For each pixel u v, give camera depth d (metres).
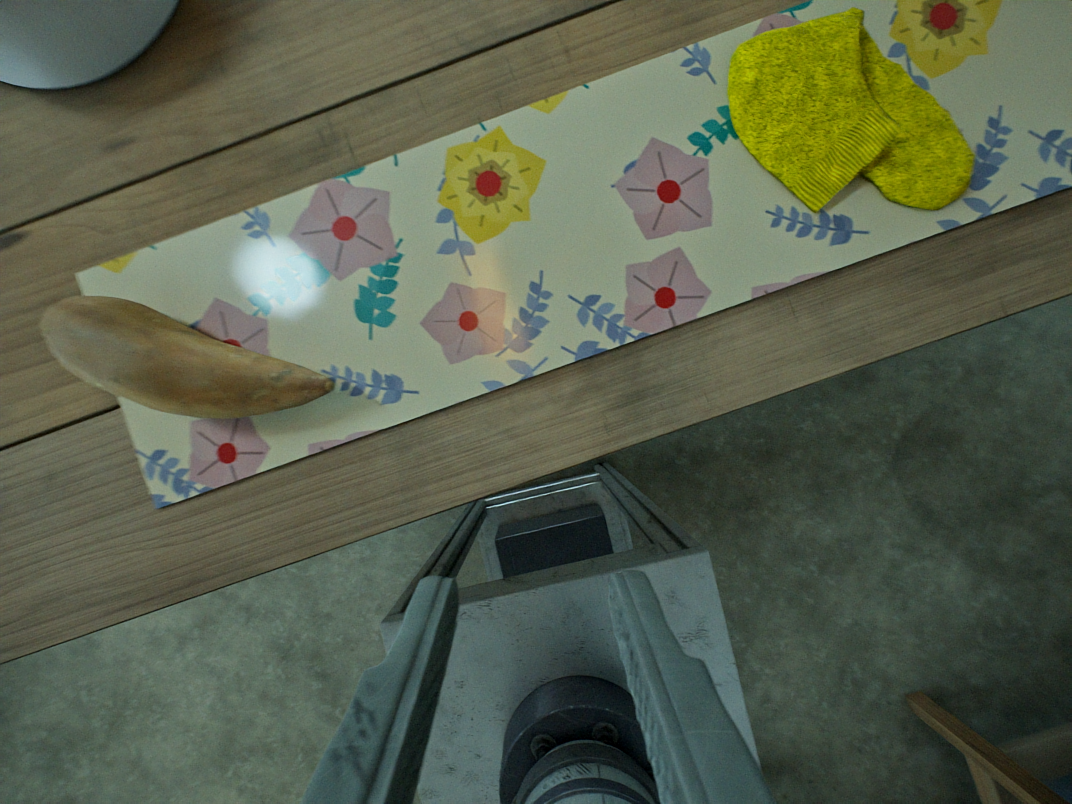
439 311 0.275
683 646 0.437
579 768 0.352
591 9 0.277
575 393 0.275
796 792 1.114
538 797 0.341
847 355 0.270
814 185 0.260
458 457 0.278
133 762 1.169
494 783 0.443
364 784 0.066
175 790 1.165
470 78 0.278
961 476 1.102
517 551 0.886
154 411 0.281
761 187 0.269
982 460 1.100
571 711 0.395
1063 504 1.094
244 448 0.279
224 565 0.282
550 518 0.946
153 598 0.284
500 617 0.443
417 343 0.275
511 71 0.277
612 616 0.119
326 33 0.281
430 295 0.275
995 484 1.099
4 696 1.181
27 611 0.287
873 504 1.109
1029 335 1.097
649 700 0.083
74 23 0.251
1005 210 0.267
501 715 0.443
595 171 0.272
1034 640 1.096
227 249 0.279
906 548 1.106
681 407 0.273
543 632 0.442
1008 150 0.264
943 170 0.257
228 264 0.279
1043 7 0.264
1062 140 0.263
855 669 1.110
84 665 1.174
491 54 0.277
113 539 0.285
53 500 0.286
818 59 0.241
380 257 0.276
